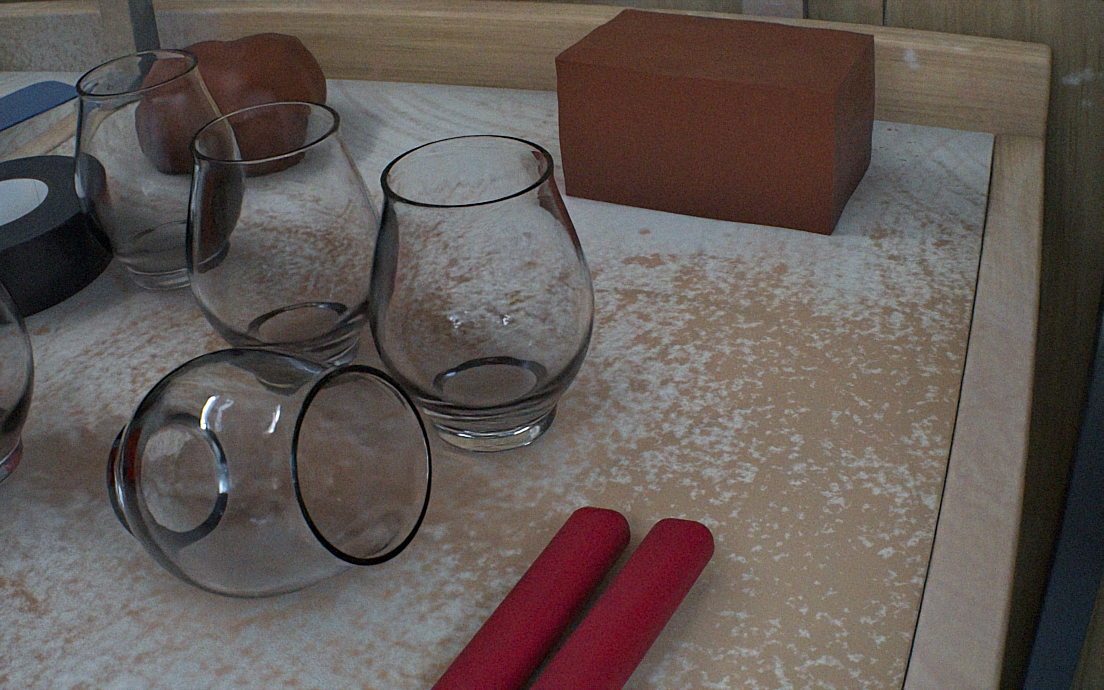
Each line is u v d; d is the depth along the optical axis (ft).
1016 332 1.836
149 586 1.506
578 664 1.261
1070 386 2.874
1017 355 1.784
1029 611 3.251
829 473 1.605
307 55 2.617
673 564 1.375
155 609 1.470
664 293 2.012
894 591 1.413
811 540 1.501
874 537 1.494
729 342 1.880
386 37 2.856
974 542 1.460
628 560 1.403
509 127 2.619
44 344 2.019
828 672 1.318
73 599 1.489
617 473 1.640
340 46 2.910
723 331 1.907
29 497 1.669
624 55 2.190
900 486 1.570
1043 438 2.972
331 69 2.952
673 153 2.177
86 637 1.431
